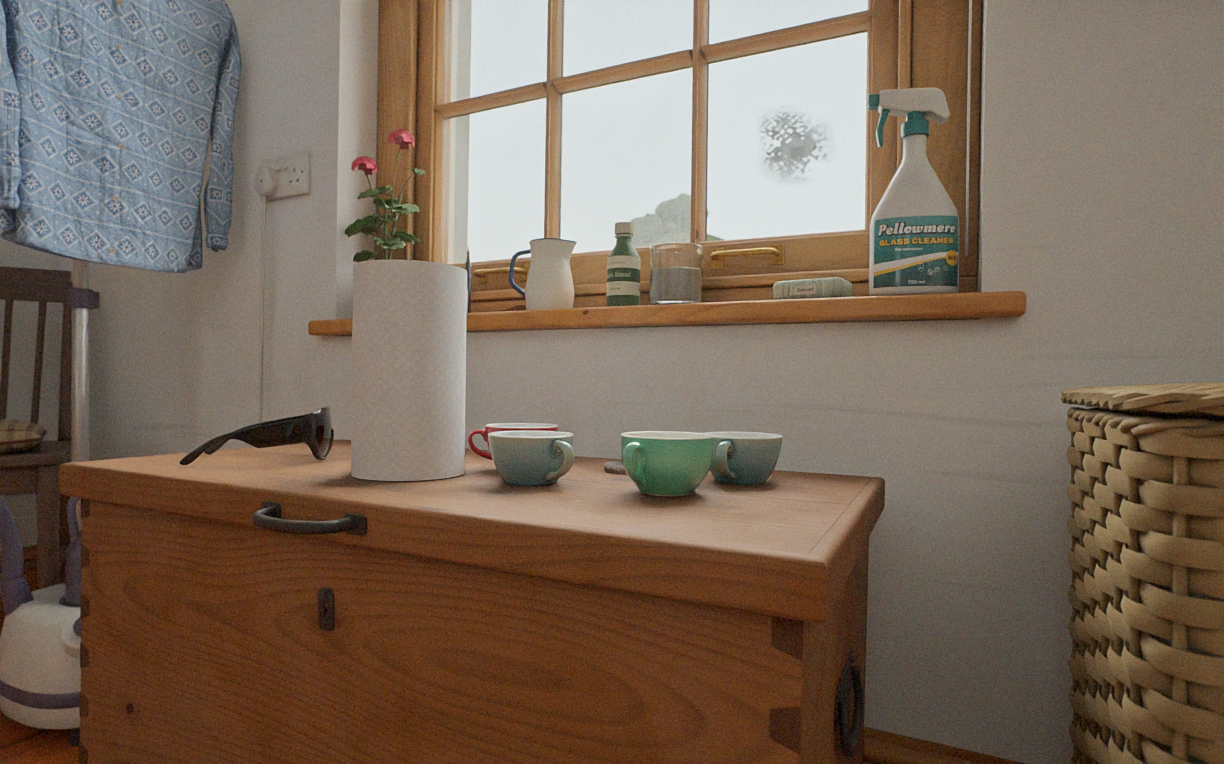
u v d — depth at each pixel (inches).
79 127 45.26
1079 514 23.86
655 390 39.23
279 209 54.00
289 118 53.43
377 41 54.16
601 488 26.68
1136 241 28.95
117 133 46.66
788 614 16.38
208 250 58.24
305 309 52.64
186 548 28.41
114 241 46.63
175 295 60.47
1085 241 29.77
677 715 18.36
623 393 40.16
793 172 40.91
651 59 43.91
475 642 21.46
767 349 36.27
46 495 50.42
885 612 33.64
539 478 26.74
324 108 51.61
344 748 24.19
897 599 33.39
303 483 26.70
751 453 27.48
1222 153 27.66
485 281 49.82
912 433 33.04
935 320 32.54
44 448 54.50
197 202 51.81
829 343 34.80
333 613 24.33
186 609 28.44
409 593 22.71
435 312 27.96
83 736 32.19
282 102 53.80
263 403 54.99
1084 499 22.91
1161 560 16.51
